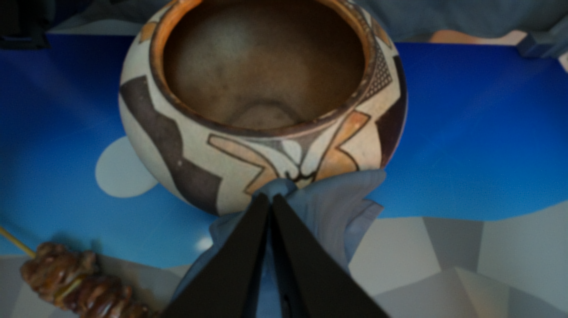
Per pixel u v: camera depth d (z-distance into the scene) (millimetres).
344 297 51
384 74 178
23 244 229
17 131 294
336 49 289
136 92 170
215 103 305
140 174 277
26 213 254
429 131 316
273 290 211
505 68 370
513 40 573
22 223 250
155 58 171
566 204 281
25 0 140
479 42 578
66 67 339
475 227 266
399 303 232
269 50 315
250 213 78
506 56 381
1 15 117
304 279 55
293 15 285
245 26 294
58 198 262
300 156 151
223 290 51
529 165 301
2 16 118
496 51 385
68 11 169
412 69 362
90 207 259
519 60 379
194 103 291
